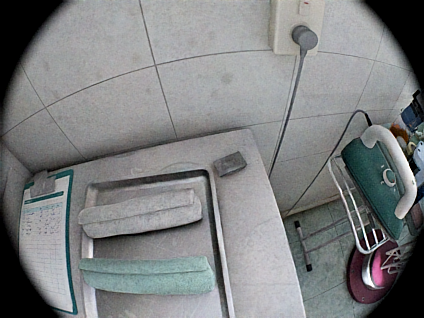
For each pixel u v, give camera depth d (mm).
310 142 561
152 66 293
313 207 1193
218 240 264
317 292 879
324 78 363
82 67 251
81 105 312
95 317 203
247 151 372
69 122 334
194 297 237
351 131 553
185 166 364
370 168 329
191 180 342
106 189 339
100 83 289
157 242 286
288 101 411
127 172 365
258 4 226
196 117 409
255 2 223
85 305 201
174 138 448
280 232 286
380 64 322
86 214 261
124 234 294
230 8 230
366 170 337
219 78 339
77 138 376
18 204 322
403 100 444
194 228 297
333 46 293
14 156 342
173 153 381
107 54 250
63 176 367
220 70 325
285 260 260
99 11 184
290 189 838
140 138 425
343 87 388
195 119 413
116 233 267
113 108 342
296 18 220
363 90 401
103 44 233
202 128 439
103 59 254
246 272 257
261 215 304
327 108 445
